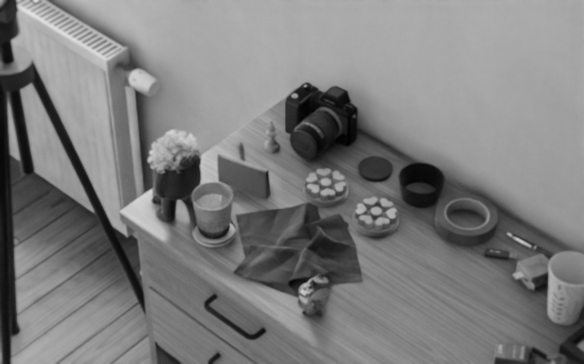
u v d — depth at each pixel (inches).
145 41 115.78
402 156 98.11
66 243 135.63
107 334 126.55
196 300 93.98
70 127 125.43
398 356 83.75
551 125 86.83
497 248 91.04
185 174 89.58
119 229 129.51
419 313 86.49
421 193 92.67
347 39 96.64
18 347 125.21
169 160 88.83
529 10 82.91
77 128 124.94
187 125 118.24
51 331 126.75
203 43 109.74
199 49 110.61
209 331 95.15
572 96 84.19
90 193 103.33
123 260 108.93
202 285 92.17
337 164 97.37
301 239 90.50
